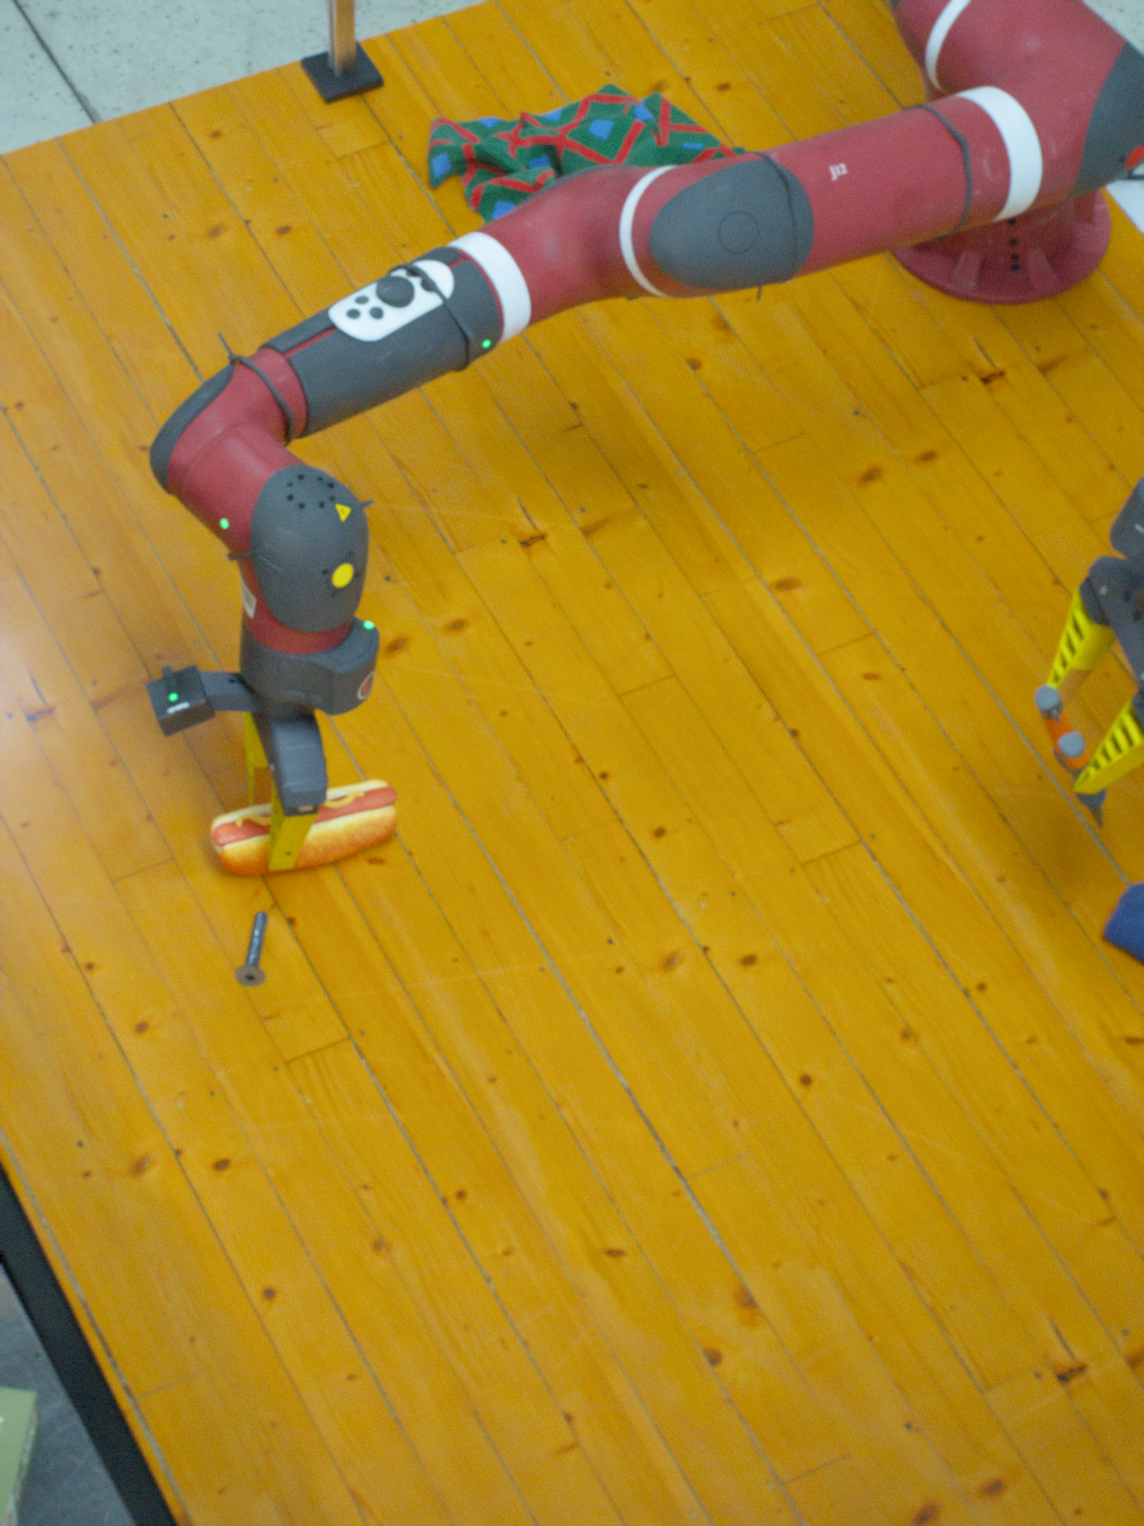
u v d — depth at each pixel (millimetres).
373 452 3784
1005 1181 3285
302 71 4108
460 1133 3317
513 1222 3263
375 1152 3306
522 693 3605
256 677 3323
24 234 3965
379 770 3551
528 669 3622
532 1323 3205
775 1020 3385
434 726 3582
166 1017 3389
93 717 3589
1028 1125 3318
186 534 3722
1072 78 3535
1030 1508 3099
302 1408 3158
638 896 3465
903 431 3798
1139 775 3544
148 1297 3221
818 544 3712
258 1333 3200
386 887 3473
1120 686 3606
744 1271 3234
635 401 3823
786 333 3878
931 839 3502
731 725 3581
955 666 3621
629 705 3596
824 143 3420
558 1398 3162
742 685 3609
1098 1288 3221
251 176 4014
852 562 3698
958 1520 3093
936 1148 3305
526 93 4086
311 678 3304
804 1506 3102
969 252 3904
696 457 3779
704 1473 3120
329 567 3238
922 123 3460
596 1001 3398
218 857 3493
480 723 3584
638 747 3566
